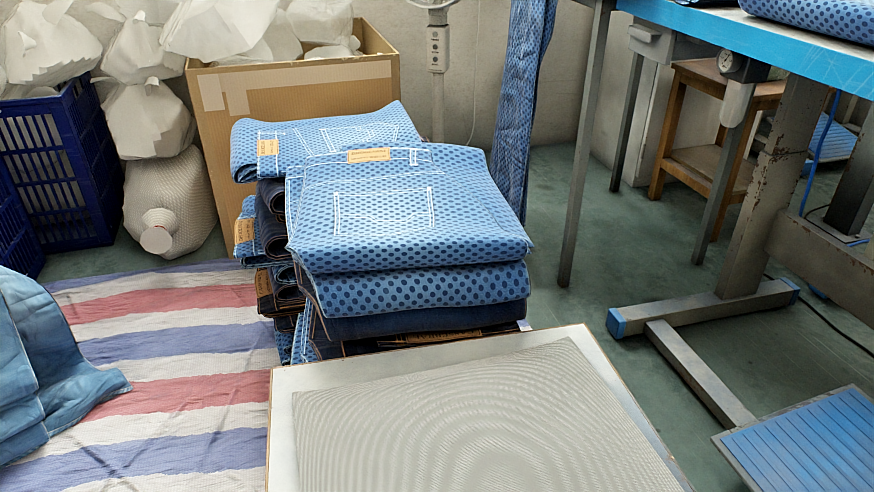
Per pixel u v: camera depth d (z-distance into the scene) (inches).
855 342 54.05
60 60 59.19
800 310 58.38
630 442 22.25
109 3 68.80
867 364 51.92
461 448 21.25
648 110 75.33
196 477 42.01
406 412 23.04
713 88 64.43
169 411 47.21
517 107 57.02
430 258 27.06
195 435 45.19
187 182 66.94
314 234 28.59
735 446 40.37
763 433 40.73
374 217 30.20
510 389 24.08
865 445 38.64
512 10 57.98
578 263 65.44
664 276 63.32
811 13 29.34
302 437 22.87
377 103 61.45
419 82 83.72
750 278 54.86
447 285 27.60
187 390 49.05
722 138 76.31
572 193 55.73
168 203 64.27
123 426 45.93
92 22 69.35
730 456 40.01
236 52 56.04
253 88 56.89
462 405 23.18
